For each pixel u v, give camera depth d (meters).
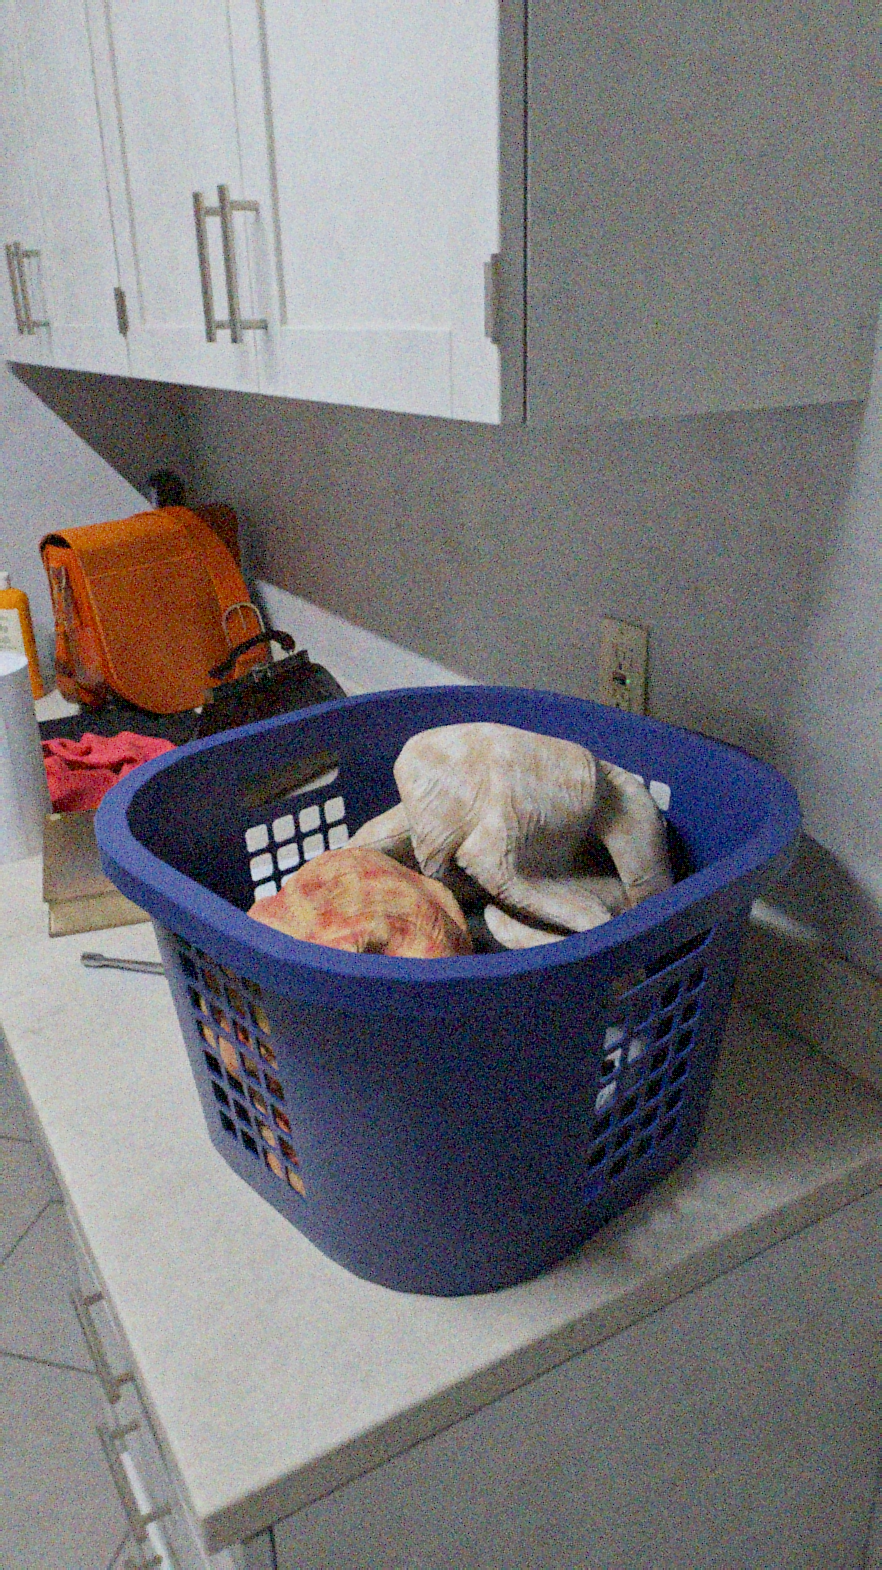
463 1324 0.738
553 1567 0.827
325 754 1.597
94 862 1.267
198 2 0.930
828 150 0.736
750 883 0.715
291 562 1.827
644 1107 0.780
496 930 0.834
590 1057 0.701
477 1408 0.720
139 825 0.847
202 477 2.106
